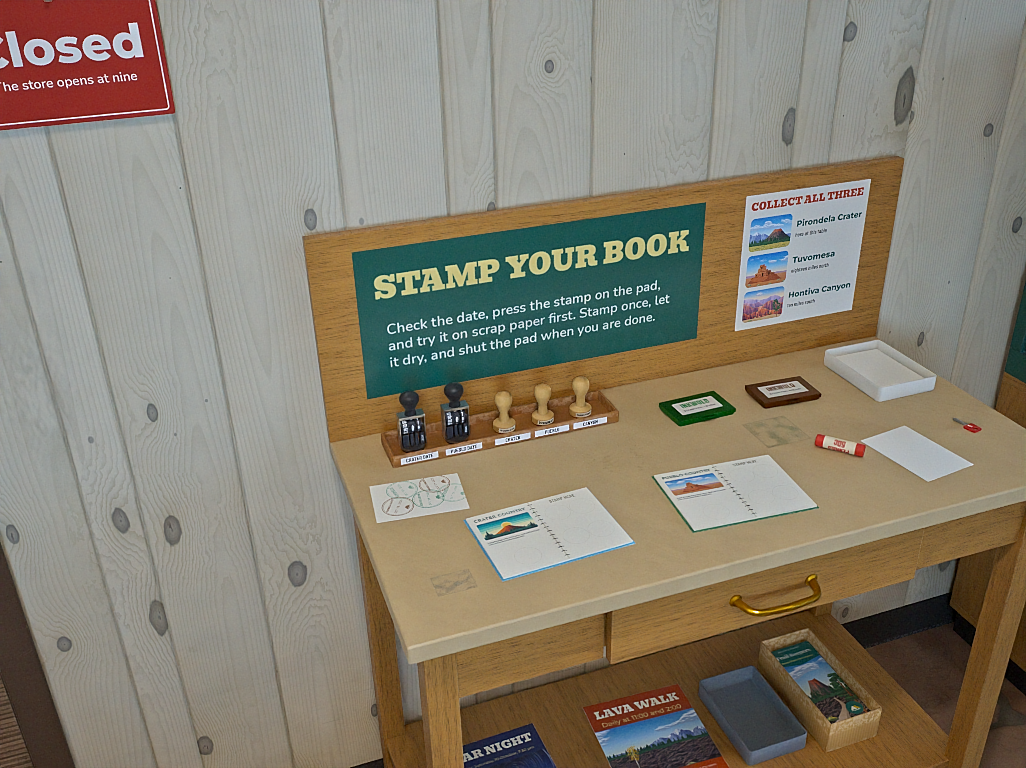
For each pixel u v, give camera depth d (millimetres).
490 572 1353
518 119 1564
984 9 1767
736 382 1821
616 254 1692
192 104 1392
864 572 1497
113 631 1725
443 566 1368
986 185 1949
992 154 1920
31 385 1489
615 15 1543
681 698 2044
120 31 1310
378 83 1466
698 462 1585
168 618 1752
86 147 1370
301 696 1931
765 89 1689
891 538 1483
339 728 2002
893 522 1435
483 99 1531
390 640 1860
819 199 1785
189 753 1900
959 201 1944
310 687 1929
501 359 1707
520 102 1553
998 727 2240
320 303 1551
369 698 1994
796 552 1392
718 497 1489
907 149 1847
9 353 1458
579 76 1567
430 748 1367
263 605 1812
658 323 1785
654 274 1736
